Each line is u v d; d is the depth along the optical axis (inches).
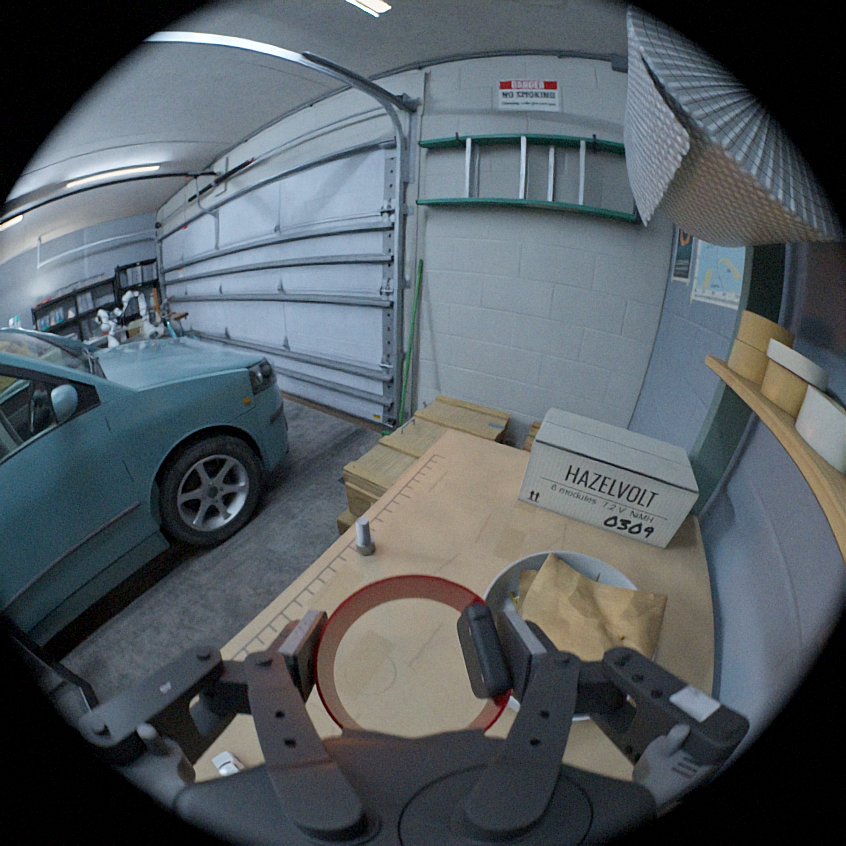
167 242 132.41
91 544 26.74
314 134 66.06
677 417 33.09
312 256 83.55
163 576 42.71
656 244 43.25
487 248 61.61
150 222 137.02
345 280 81.12
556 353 64.01
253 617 40.57
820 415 4.22
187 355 50.61
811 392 4.84
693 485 14.92
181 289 138.62
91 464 26.96
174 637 32.90
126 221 119.60
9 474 13.44
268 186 79.99
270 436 61.10
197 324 140.65
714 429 16.44
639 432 51.03
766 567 8.83
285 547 54.78
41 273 72.66
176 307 151.44
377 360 87.04
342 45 32.69
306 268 86.65
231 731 7.18
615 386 59.73
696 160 5.17
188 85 28.95
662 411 40.01
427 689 10.73
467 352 75.09
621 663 2.20
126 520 33.03
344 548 18.06
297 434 91.55
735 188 4.43
